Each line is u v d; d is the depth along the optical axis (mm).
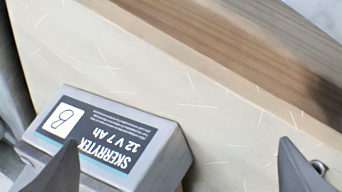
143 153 383
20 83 571
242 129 355
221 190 475
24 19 410
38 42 431
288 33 402
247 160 391
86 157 393
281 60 384
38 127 432
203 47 376
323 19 237
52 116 439
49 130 426
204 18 393
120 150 390
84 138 409
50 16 377
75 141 146
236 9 405
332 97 374
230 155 400
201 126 385
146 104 407
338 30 237
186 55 333
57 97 457
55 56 433
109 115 422
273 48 390
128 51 353
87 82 439
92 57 393
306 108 364
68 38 390
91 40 371
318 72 385
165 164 395
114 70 389
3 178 799
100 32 354
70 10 352
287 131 324
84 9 340
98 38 362
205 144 408
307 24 412
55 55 432
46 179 121
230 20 397
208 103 351
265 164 380
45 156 405
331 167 331
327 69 389
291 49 393
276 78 374
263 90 329
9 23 469
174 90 362
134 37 334
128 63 367
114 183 367
